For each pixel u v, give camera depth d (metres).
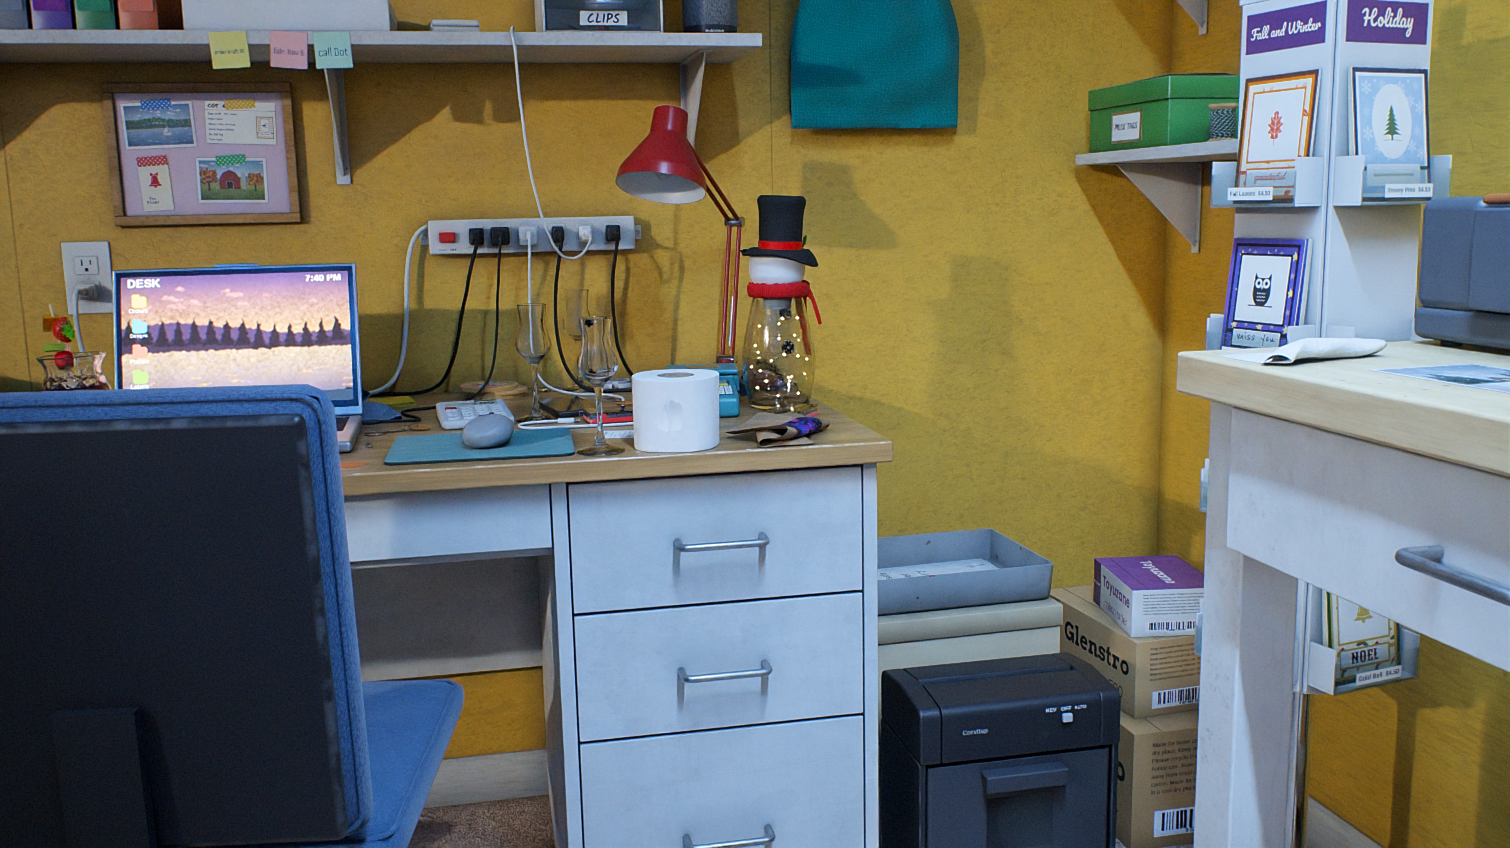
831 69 2.161
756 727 1.696
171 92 2.017
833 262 2.294
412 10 2.083
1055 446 2.440
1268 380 1.043
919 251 2.324
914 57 2.189
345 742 1.173
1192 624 2.112
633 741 1.663
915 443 2.380
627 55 2.053
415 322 2.160
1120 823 2.106
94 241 2.036
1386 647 1.522
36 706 1.114
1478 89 1.650
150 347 1.801
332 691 1.137
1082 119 2.349
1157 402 2.470
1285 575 1.161
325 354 1.849
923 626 2.012
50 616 1.095
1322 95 1.411
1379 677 1.496
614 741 1.659
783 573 1.670
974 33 2.282
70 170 2.015
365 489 1.518
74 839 1.127
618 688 1.648
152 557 1.089
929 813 1.794
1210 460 1.188
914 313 2.340
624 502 1.611
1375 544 0.945
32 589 1.088
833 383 2.329
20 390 2.050
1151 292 2.432
